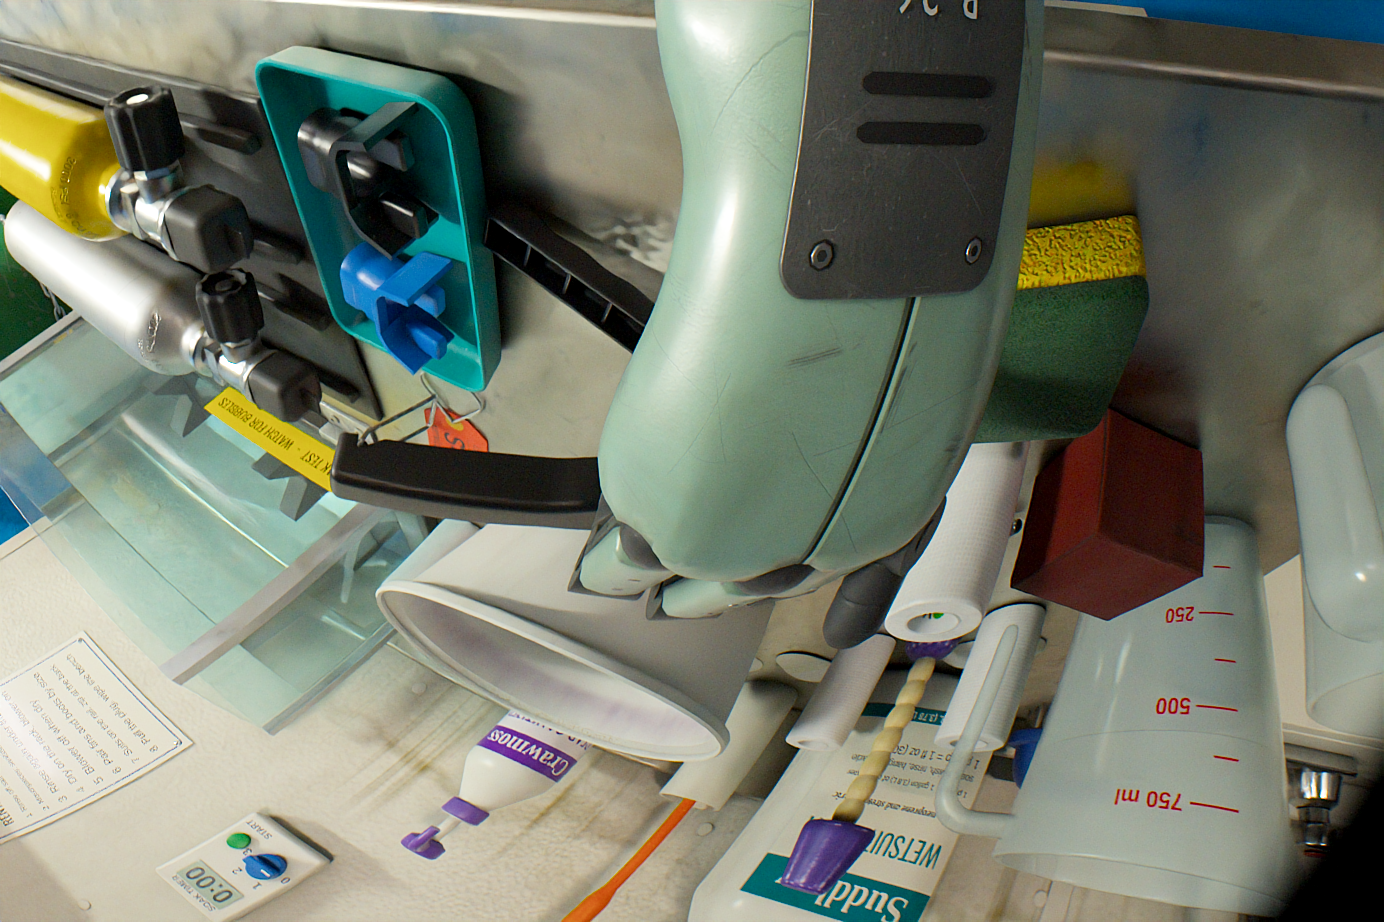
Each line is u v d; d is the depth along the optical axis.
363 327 0.370
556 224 0.253
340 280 0.369
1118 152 0.059
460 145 0.248
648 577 0.069
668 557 0.059
